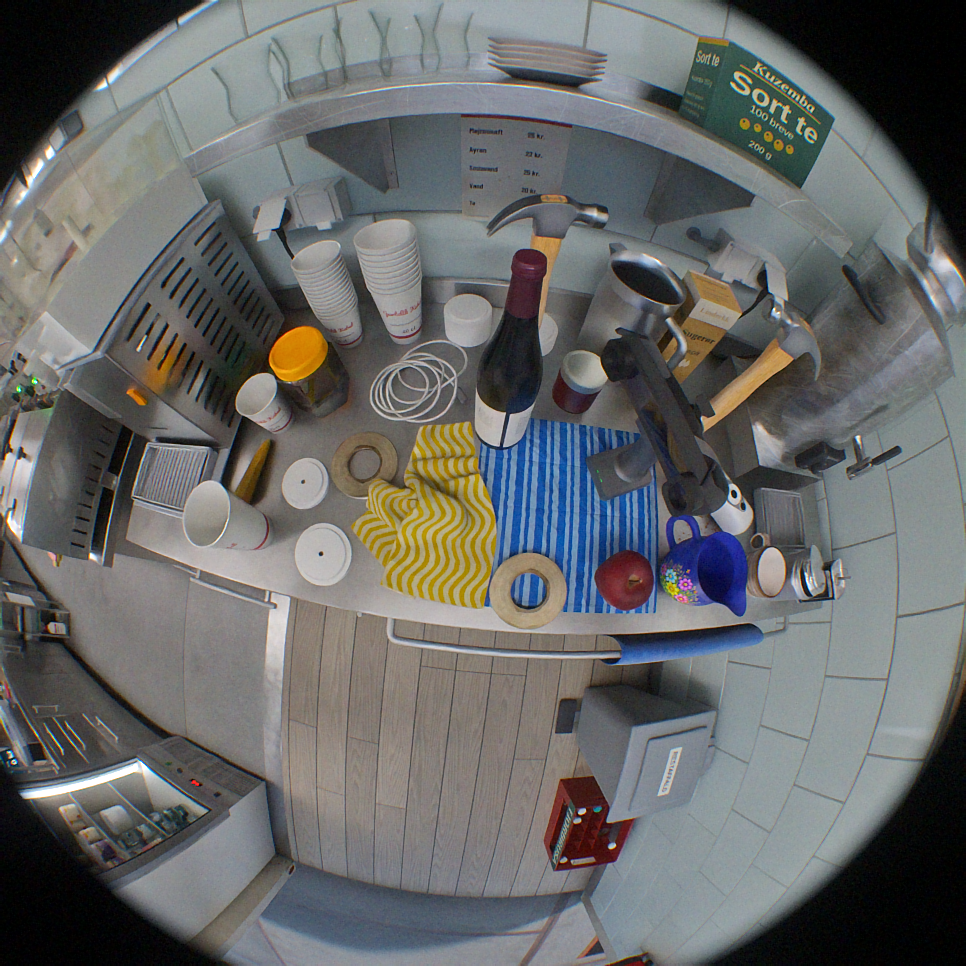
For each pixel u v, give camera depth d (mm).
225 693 1116
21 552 1207
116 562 1286
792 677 449
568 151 297
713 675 768
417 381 552
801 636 470
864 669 237
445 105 135
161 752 744
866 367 196
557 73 115
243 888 385
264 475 503
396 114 142
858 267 152
